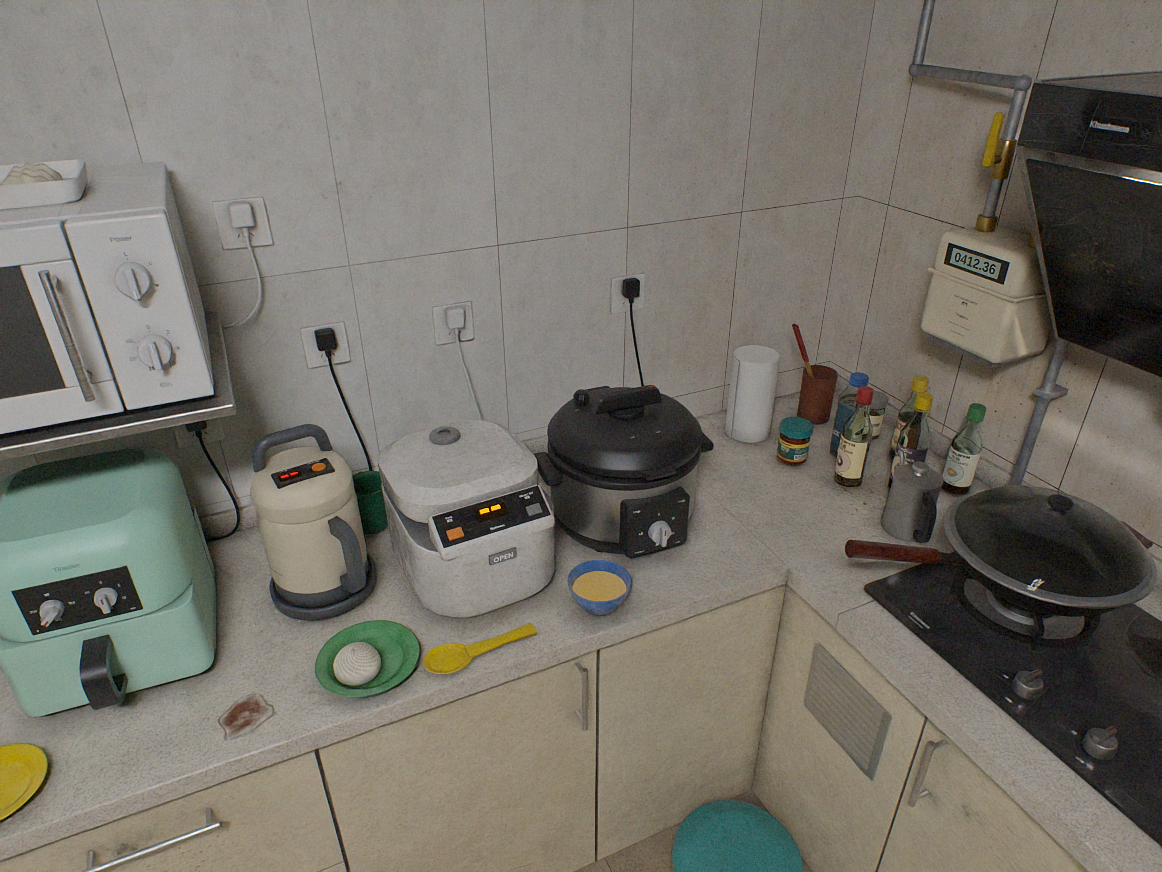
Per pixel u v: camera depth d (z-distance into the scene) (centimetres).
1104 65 134.8
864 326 200.5
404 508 133.7
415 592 140.6
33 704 116.4
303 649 132.6
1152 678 124.9
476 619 138.6
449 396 169.7
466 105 143.3
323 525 130.5
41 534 109.3
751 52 162.6
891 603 140.4
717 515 165.2
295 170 136.1
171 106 124.2
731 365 200.6
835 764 154.7
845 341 208.1
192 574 124.6
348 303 150.9
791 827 176.1
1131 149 99.9
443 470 137.6
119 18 116.4
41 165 105.8
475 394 172.3
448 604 134.7
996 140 142.3
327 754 124.6
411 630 136.4
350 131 137.0
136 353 102.2
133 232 95.7
